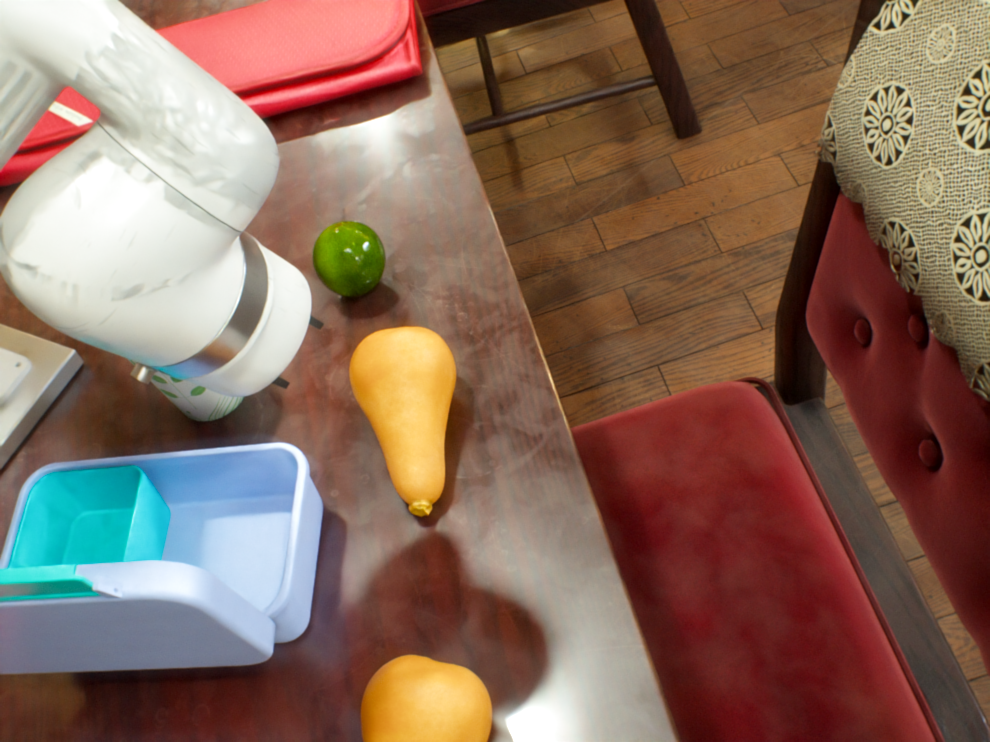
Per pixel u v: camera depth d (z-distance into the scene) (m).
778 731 0.800
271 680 0.658
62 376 0.832
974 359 0.637
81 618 0.542
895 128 0.686
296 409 0.776
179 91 0.438
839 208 0.797
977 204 0.621
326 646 0.663
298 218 0.893
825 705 0.804
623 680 0.611
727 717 0.814
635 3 1.563
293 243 0.877
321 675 0.653
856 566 0.923
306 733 0.633
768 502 0.912
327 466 0.741
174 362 0.502
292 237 0.881
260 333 0.538
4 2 0.412
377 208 0.879
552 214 1.733
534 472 0.703
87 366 0.847
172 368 0.509
